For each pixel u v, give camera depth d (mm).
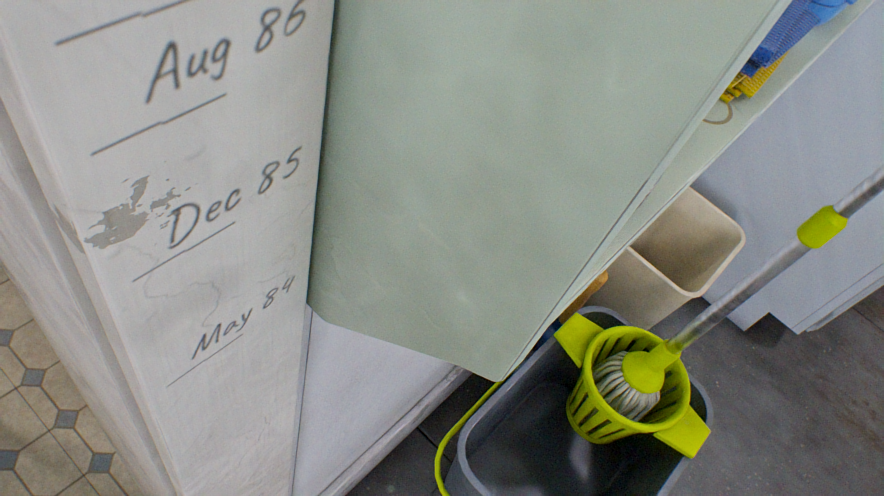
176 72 183
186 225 237
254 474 555
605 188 186
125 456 621
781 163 1261
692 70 150
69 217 194
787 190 1281
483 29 186
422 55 209
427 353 319
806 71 1142
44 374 1154
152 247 231
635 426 996
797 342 1555
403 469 1194
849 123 1139
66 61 156
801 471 1366
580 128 181
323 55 229
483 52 190
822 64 1119
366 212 286
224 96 205
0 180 213
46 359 1168
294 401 494
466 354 293
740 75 409
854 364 1555
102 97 171
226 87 203
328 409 682
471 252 248
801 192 1264
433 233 259
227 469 485
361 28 222
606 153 179
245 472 529
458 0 186
